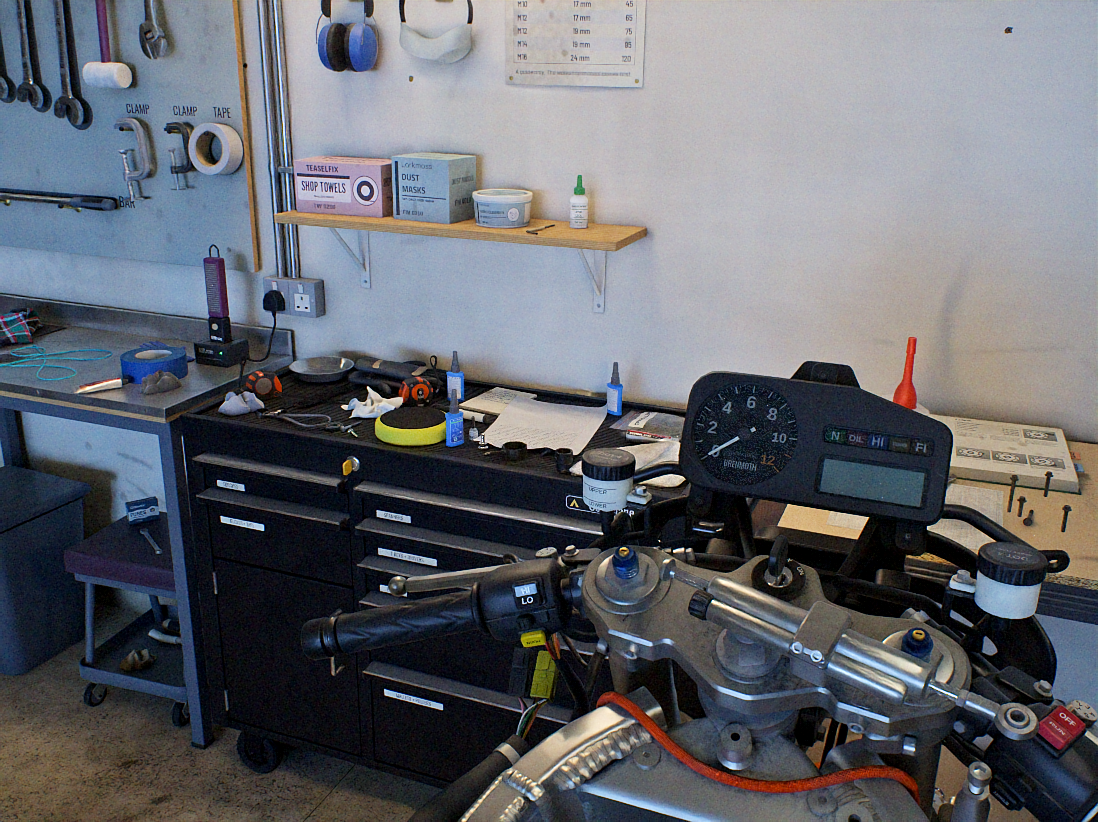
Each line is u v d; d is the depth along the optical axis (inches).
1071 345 77.25
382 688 85.72
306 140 96.34
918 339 81.18
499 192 86.98
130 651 109.15
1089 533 63.38
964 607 38.46
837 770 28.85
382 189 88.97
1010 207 76.07
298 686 89.24
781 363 85.78
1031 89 73.39
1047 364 78.25
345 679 86.97
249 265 101.24
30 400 94.73
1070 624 83.27
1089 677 83.94
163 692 101.55
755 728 29.19
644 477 39.32
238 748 96.22
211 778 95.68
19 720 103.57
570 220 85.49
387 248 96.49
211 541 88.18
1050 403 78.97
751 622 27.86
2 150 108.63
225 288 98.46
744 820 28.66
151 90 99.51
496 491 75.89
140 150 99.95
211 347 98.73
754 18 78.79
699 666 29.09
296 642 87.82
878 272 80.82
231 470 83.24
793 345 84.97
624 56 83.14
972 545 61.53
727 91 81.07
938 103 75.83
